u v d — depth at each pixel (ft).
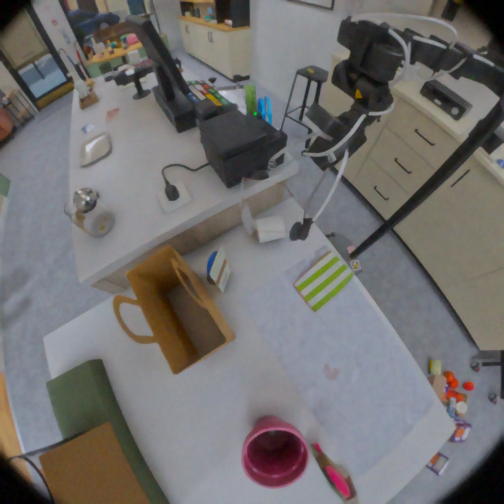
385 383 1.453
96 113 2.552
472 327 3.212
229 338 1.214
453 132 2.298
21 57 6.432
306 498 1.070
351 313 1.746
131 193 1.773
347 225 4.907
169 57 1.384
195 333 1.719
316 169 5.729
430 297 4.015
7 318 3.925
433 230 3.491
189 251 2.058
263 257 2.012
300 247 2.047
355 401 1.413
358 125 0.810
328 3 3.507
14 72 6.742
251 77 8.279
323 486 1.109
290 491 1.110
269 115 5.503
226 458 1.258
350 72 0.781
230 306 1.818
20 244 4.960
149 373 1.563
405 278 4.258
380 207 4.609
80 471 0.718
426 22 2.238
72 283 4.403
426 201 3.381
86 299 4.231
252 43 6.830
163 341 1.153
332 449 1.251
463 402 2.633
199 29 7.544
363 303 1.779
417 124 2.810
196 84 2.446
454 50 0.664
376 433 1.270
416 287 4.146
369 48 0.636
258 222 1.916
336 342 1.645
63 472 0.627
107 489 0.767
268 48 6.332
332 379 1.512
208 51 8.138
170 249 1.377
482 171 2.162
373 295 4.138
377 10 2.808
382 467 1.124
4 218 5.411
